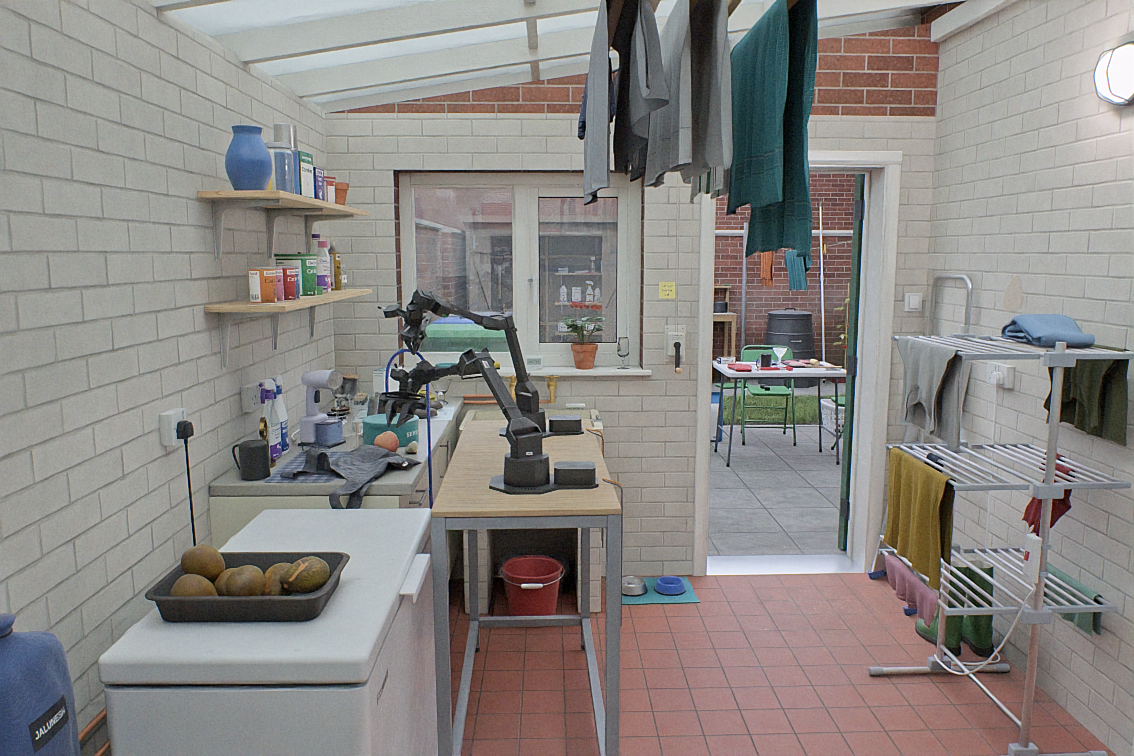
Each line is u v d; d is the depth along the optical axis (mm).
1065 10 2825
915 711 2853
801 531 4734
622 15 1650
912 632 3456
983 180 3391
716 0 1587
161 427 2131
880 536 3977
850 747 2646
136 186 2013
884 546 3999
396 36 2717
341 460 2635
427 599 2263
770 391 6828
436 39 3164
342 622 1629
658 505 4038
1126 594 2542
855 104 3785
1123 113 2542
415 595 1832
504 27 3143
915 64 3766
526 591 3470
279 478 2484
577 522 2082
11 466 1534
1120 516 2571
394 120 3740
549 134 3768
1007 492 3225
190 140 2320
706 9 1679
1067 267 2837
